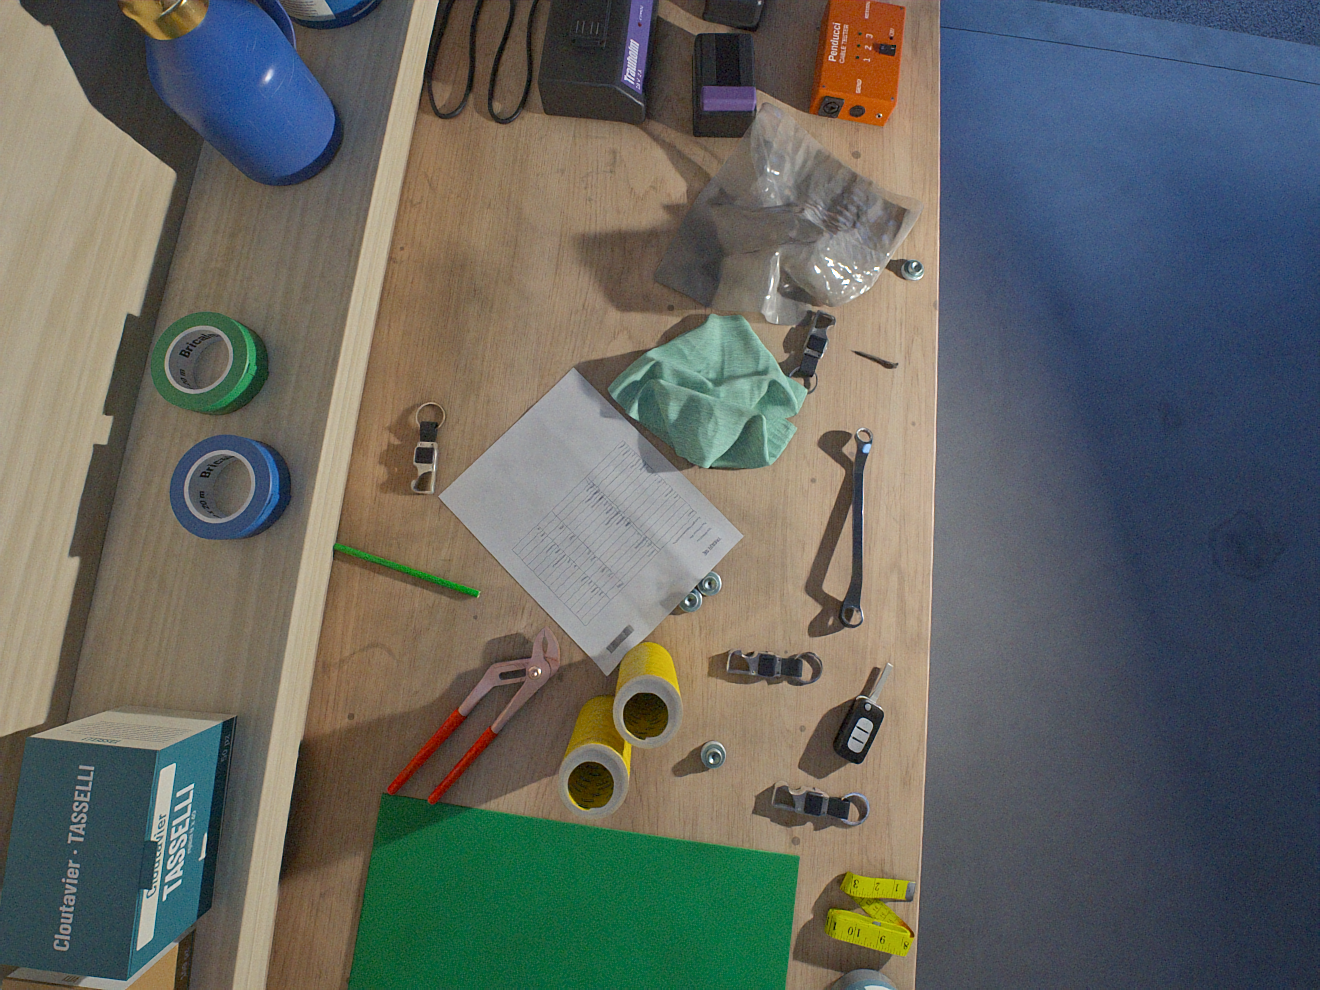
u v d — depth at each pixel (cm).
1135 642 148.7
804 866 57.0
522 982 54.7
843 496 62.7
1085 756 144.2
